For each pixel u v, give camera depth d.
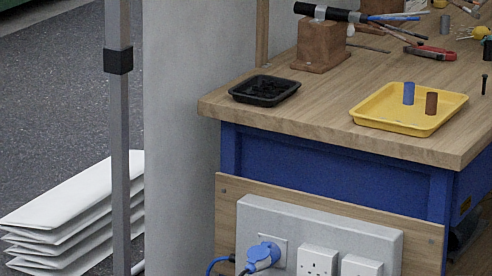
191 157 3.203
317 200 3.001
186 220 3.246
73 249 4.122
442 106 3.020
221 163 3.115
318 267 2.945
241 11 3.285
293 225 2.984
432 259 2.904
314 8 3.255
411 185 2.924
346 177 3.000
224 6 3.201
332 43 3.240
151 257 3.140
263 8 3.210
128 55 2.871
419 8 3.774
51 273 4.074
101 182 4.307
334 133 2.889
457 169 2.772
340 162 2.994
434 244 2.889
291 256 3.016
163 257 3.187
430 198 2.872
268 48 3.460
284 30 3.523
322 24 3.218
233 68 3.309
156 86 2.993
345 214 2.976
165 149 3.086
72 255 4.085
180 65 3.066
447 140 2.832
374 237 2.890
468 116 2.973
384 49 3.426
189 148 3.185
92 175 4.392
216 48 3.207
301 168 3.051
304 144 2.991
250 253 2.968
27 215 4.097
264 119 2.967
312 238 2.971
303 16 3.609
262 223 3.025
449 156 2.771
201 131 3.222
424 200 2.920
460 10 3.788
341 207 2.975
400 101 3.045
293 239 2.997
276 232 3.014
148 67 2.948
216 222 3.163
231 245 3.164
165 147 3.084
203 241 3.348
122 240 3.030
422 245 2.905
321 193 3.047
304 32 3.248
